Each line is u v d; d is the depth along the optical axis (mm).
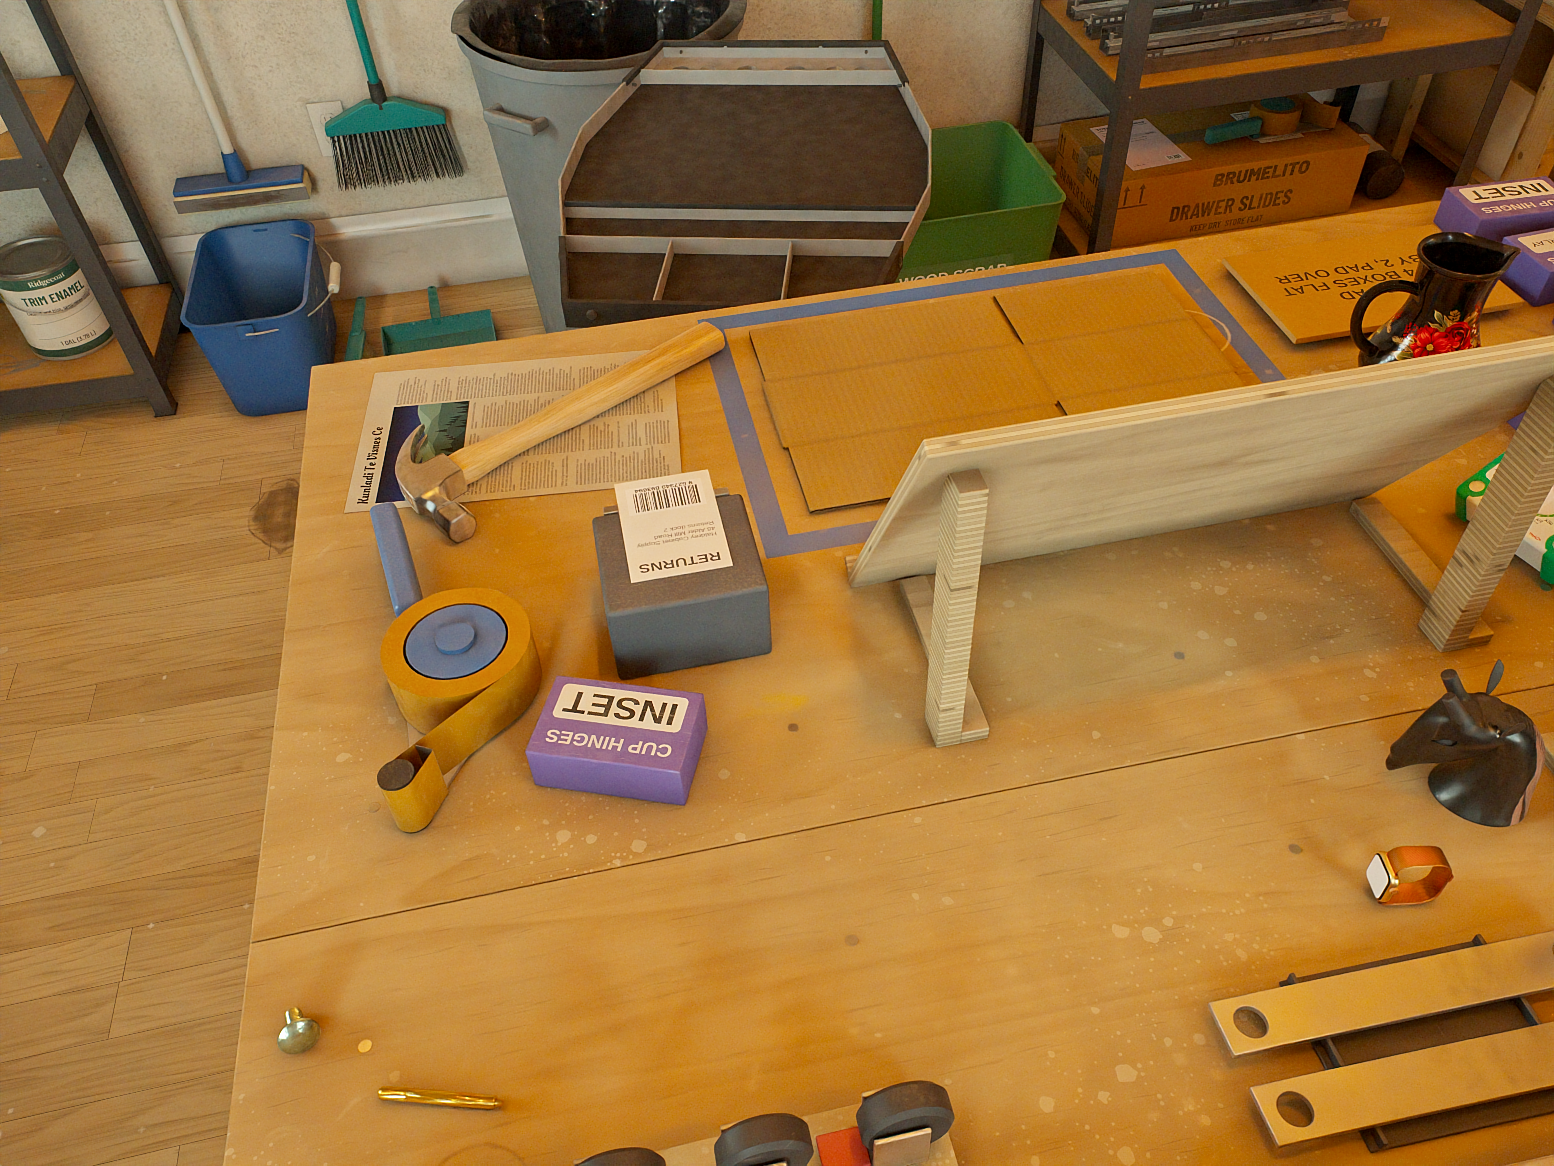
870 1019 736
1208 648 932
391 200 2793
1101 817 830
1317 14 2561
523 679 888
